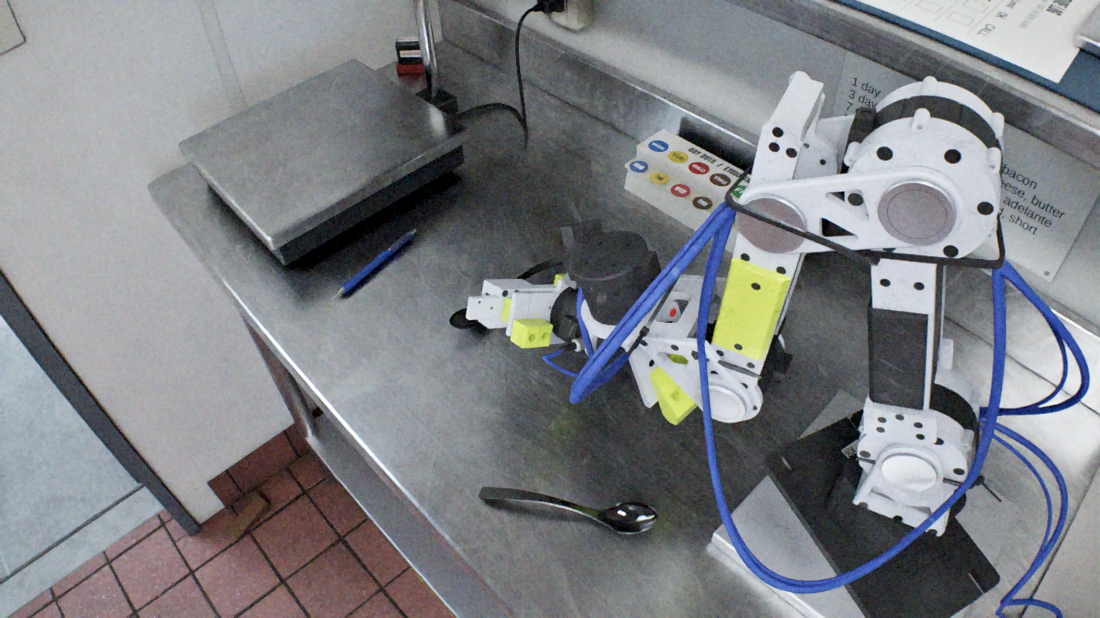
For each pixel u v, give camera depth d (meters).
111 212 1.095
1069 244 0.662
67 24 0.900
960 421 0.484
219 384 1.442
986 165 0.343
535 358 0.797
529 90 1.176
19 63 0.878
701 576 0.620
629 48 1.008
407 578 1.512
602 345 0.426
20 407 1.840
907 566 0.583
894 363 0.446
